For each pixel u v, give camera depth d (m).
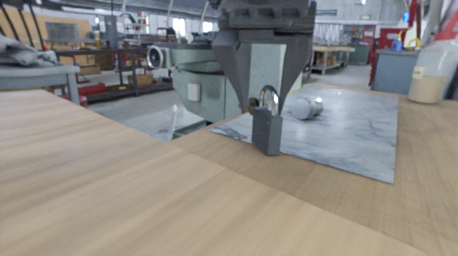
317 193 0.192
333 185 0.203
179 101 3.840
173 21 12.559
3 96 0.287
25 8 6.378
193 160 0.151
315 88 0.628
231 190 0.122
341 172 0.224
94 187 0.121
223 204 0.111
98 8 8.474
